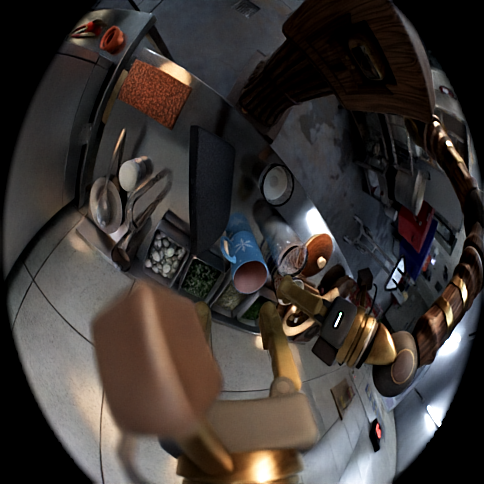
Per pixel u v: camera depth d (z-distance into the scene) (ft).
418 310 12.978
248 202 1.336
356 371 3.880
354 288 5.764
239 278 1.387
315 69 0.916
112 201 0.995
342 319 0.430
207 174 0.757
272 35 2.106
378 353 0.289
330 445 0.970
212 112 0.931
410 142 1.486
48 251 0.404
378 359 0.278
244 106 2.586
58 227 0.585
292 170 4.168
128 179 0.822
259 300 1.884
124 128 0.772
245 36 2.090
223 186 0.888
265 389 1.432
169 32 1.548
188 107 0.869
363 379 3.808
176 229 1.269
